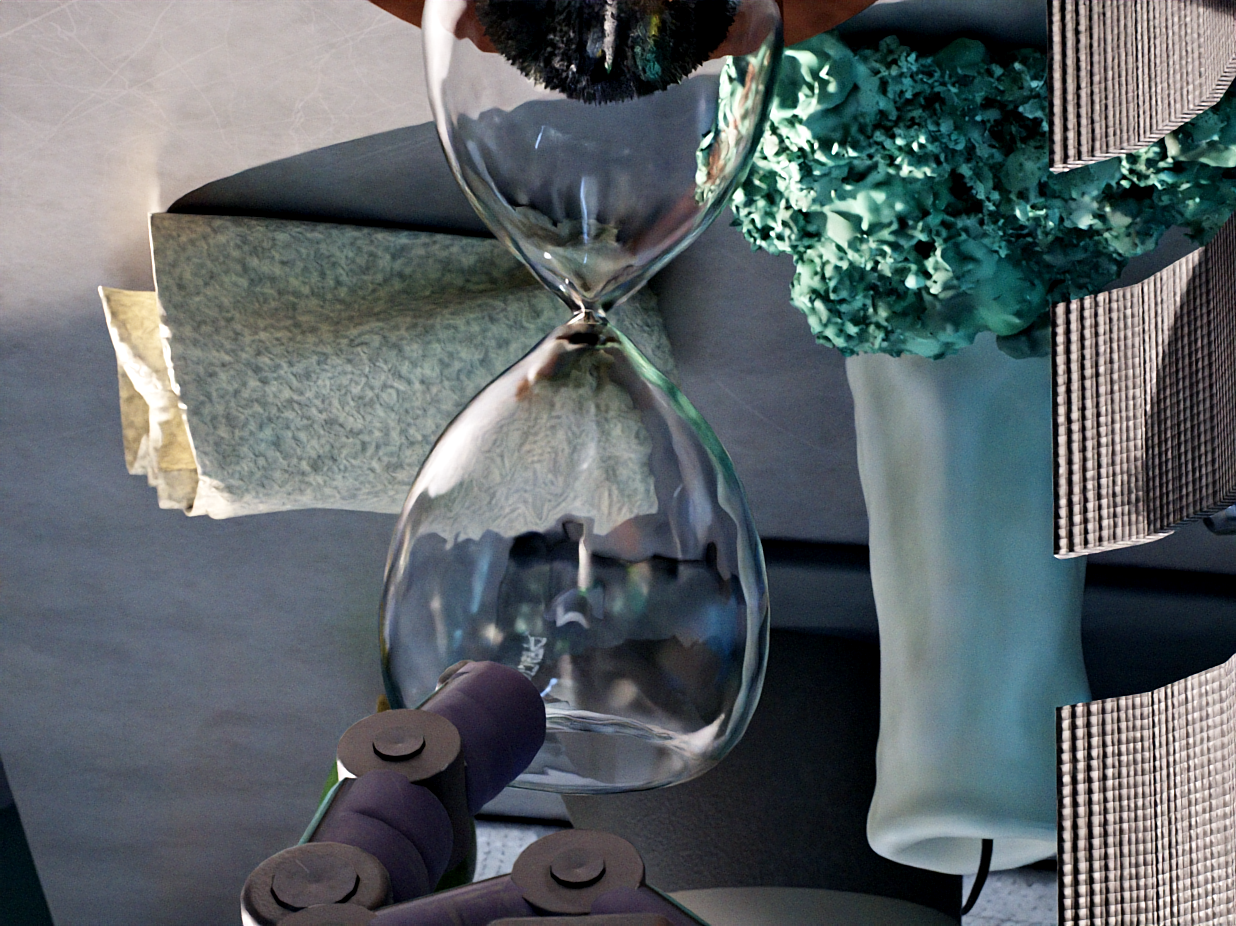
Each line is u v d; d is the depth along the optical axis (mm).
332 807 272
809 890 788
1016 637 586
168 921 1224
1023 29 508
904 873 798
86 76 538
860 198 521
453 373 583
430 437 589
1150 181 506
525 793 1004
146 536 774
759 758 792
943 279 526
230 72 534
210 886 1159
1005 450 601
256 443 583
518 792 1004
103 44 526
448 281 597
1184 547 748
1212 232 521
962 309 532
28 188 582
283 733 947
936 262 525
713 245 593
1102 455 407
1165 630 785
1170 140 495
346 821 269
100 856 1119
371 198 580
